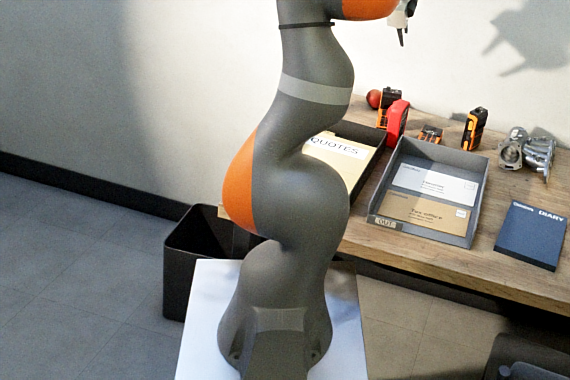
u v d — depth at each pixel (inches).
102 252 90.25
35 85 93.15
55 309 80.44
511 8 75.68
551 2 74.52
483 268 58.04
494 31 77.19
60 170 98.55
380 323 88.54
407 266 57.87
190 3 83.17
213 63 86.17
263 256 50.30
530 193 70.44
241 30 83.39
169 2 83.68
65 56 90.13
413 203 64.21
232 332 51.31
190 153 92.96
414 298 93.96
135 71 88.98
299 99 45.34
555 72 77.86
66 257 88.20
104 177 97.81
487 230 63.11
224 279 59.19
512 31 76.78
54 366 73.63
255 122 88.74
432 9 77.51
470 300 94.10
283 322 48.58
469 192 67.82
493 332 91.06
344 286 61.30
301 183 46.10
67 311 80.52
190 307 55.62
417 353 85.21
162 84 89.03
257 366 49.16
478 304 94.13
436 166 71.33
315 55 45.34
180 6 83.62
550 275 58.96
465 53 79.00
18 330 76.83
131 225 96.05
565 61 77.07
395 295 93.76
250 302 49.82
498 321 93.12
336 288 60.88
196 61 86.53
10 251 87.25
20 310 79.34
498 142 79.18
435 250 58.97
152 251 92.23
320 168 47.73
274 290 48.87
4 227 90.86
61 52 89.98
